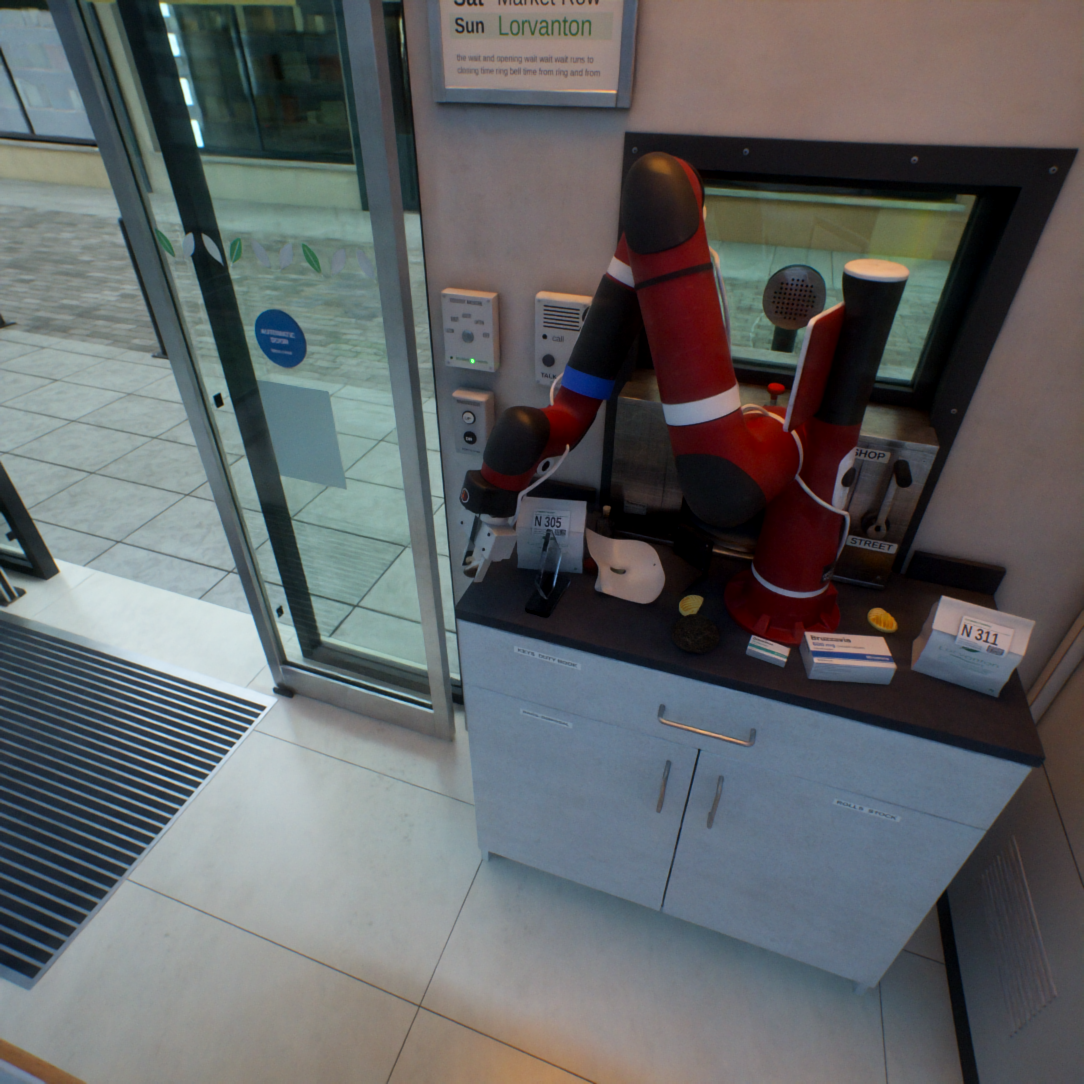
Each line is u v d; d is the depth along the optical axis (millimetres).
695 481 945
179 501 3178
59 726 2108
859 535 1233
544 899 1699
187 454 3550
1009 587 1273
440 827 1855
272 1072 1406
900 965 1586
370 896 1699
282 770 1994
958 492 1206
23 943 1602
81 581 2690
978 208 1036
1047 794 1285
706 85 998
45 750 2036
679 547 1318
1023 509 1185
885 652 1093
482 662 1290
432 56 1087
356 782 1966
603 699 1233
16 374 4395
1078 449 1103
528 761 1422
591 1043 1452
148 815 1866
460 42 1068
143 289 4404
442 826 1857
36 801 1900
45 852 1779
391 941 1613
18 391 4178
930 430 1146
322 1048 1439
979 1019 1372
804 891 1354
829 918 1376
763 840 1307
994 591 1270
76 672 2291
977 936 1442
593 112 1067
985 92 902
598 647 1163
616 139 1077
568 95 1053
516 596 1259
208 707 2176
